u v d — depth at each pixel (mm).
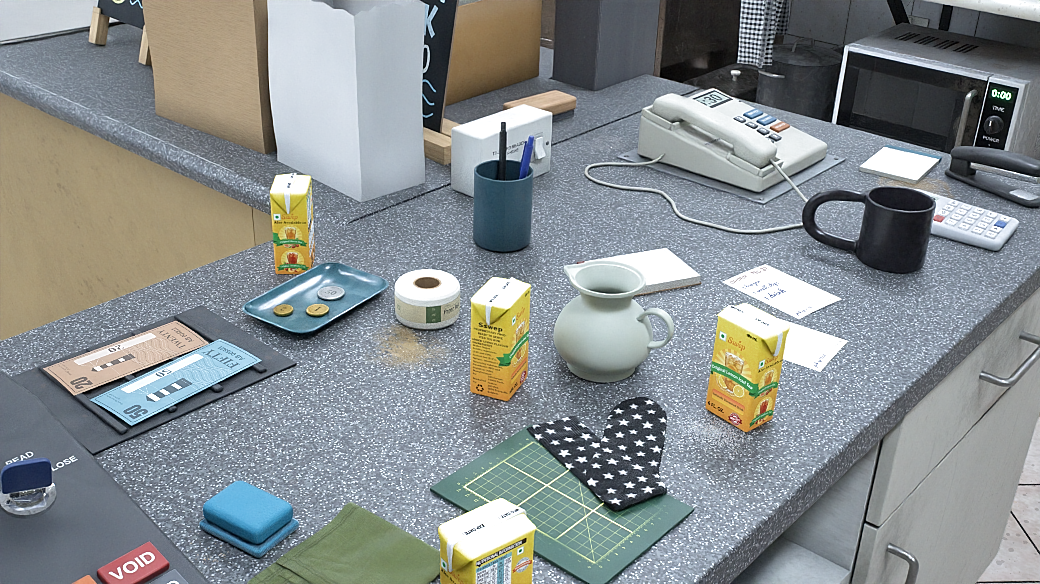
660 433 1037
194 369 1098
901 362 1170
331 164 1522
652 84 2006
